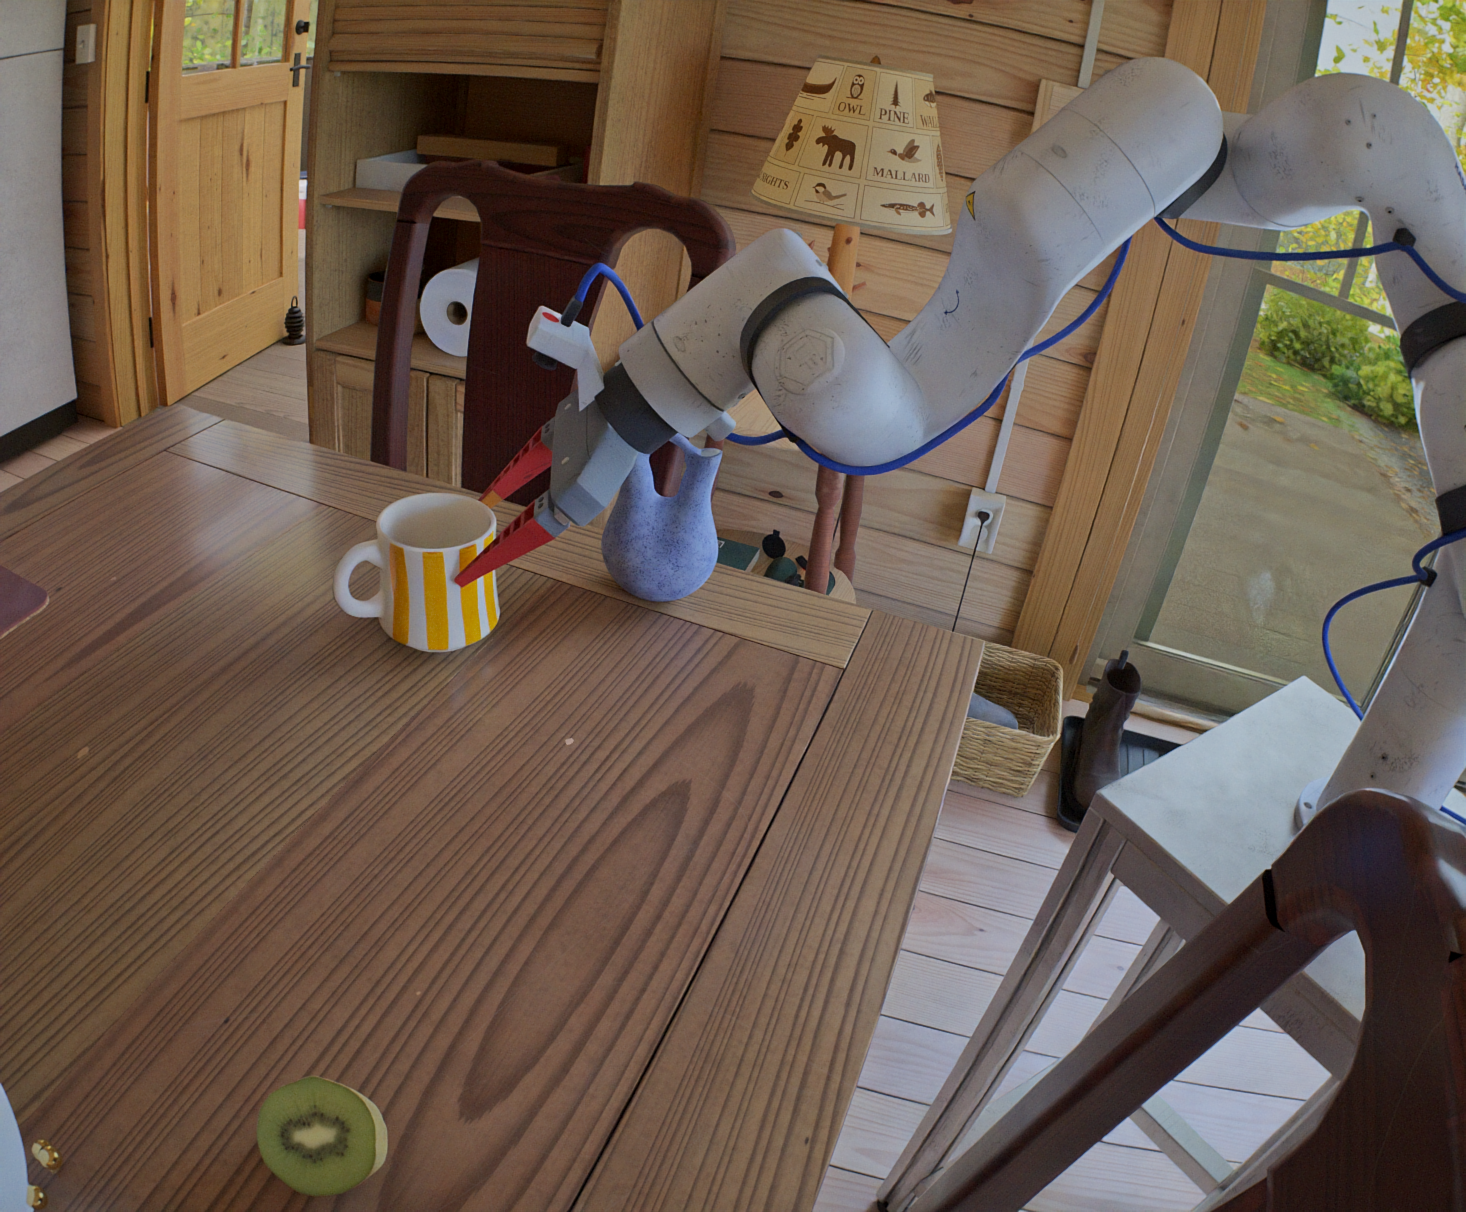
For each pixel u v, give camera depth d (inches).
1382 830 10.25
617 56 50.17
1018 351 23.11
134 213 92.55
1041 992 30.00
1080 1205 41.47
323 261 62.64
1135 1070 13.82
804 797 23.97
